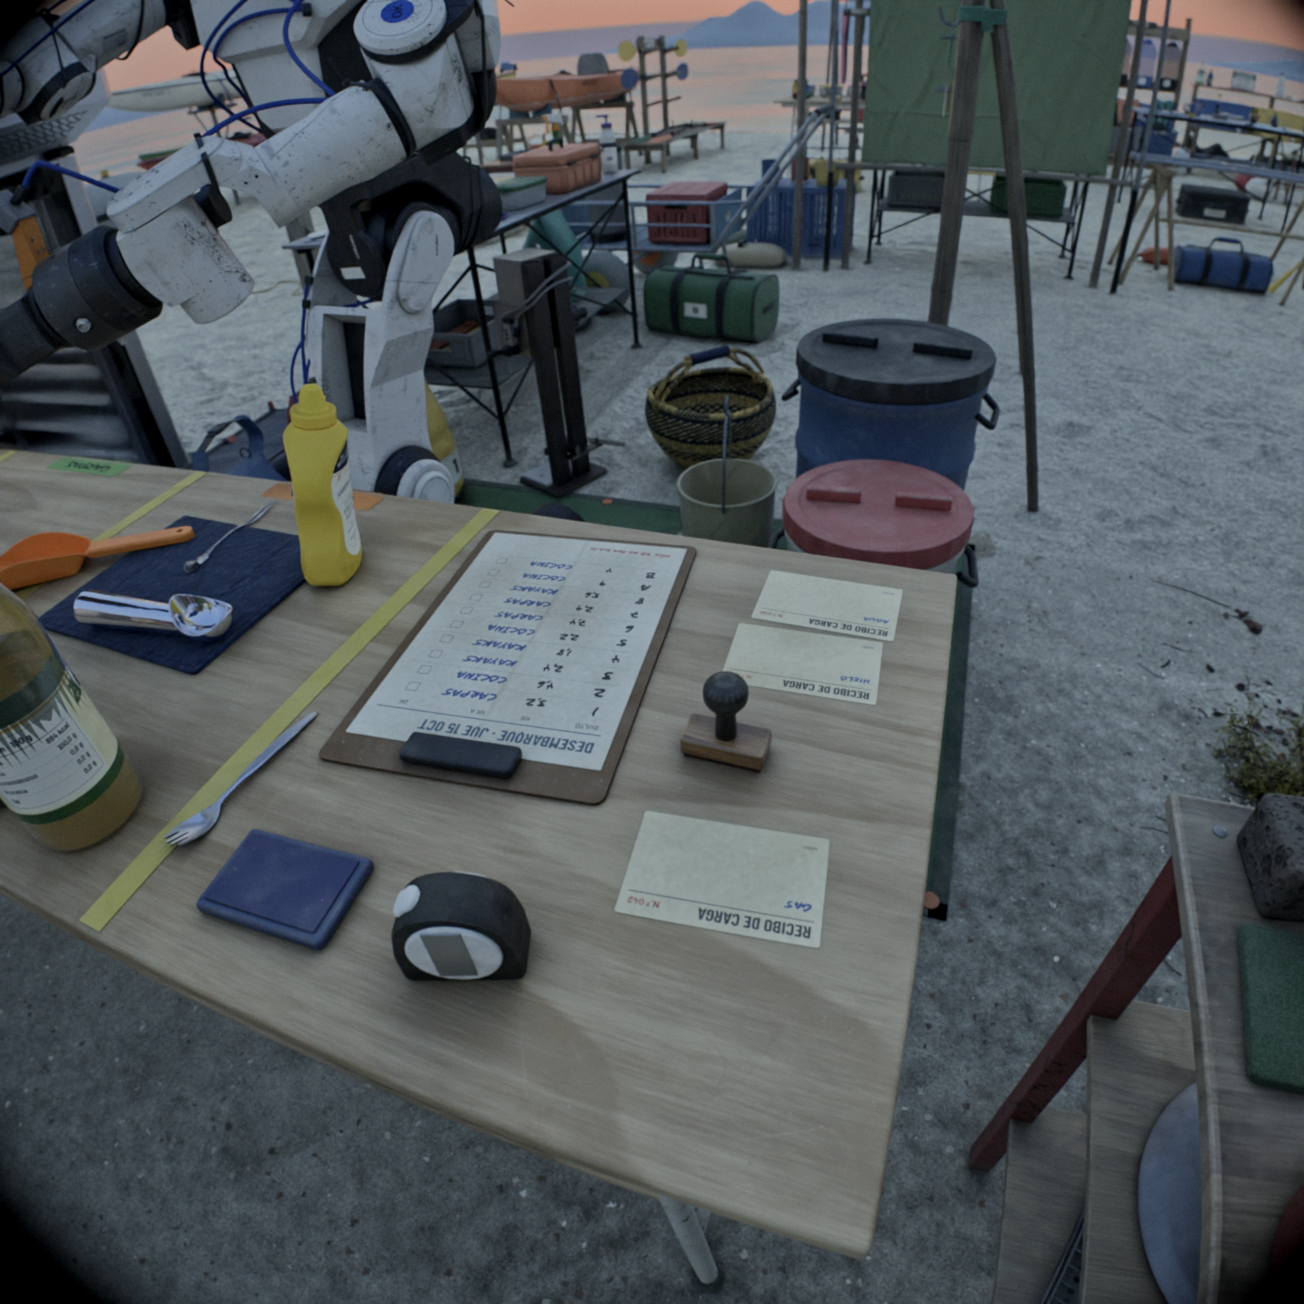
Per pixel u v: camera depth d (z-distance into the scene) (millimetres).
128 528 884
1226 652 1669
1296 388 2863
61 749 473
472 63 657
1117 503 2193
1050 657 1689
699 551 778
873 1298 821
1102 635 1738
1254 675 1605
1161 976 1107
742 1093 382
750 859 492
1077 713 1552
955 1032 1072
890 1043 397
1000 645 1729
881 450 1542
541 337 2115
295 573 776
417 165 971
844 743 567
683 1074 391
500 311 2136
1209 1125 348
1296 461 2374
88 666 680
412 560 791
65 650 701
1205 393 2820
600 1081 390
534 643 670
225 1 753
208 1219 896
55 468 1046
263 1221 900
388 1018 419
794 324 3569
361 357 1070
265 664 670
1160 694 1579
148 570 798
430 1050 405
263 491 934
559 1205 922
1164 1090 576
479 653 662
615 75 7948
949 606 688
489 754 555
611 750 568
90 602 697
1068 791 1399
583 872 491
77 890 487
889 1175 931
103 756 507
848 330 1701
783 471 2428
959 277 4140
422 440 1136
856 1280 839
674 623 688
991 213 4126
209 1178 939
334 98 589
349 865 487
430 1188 939
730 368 2469
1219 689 1579
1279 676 1597
